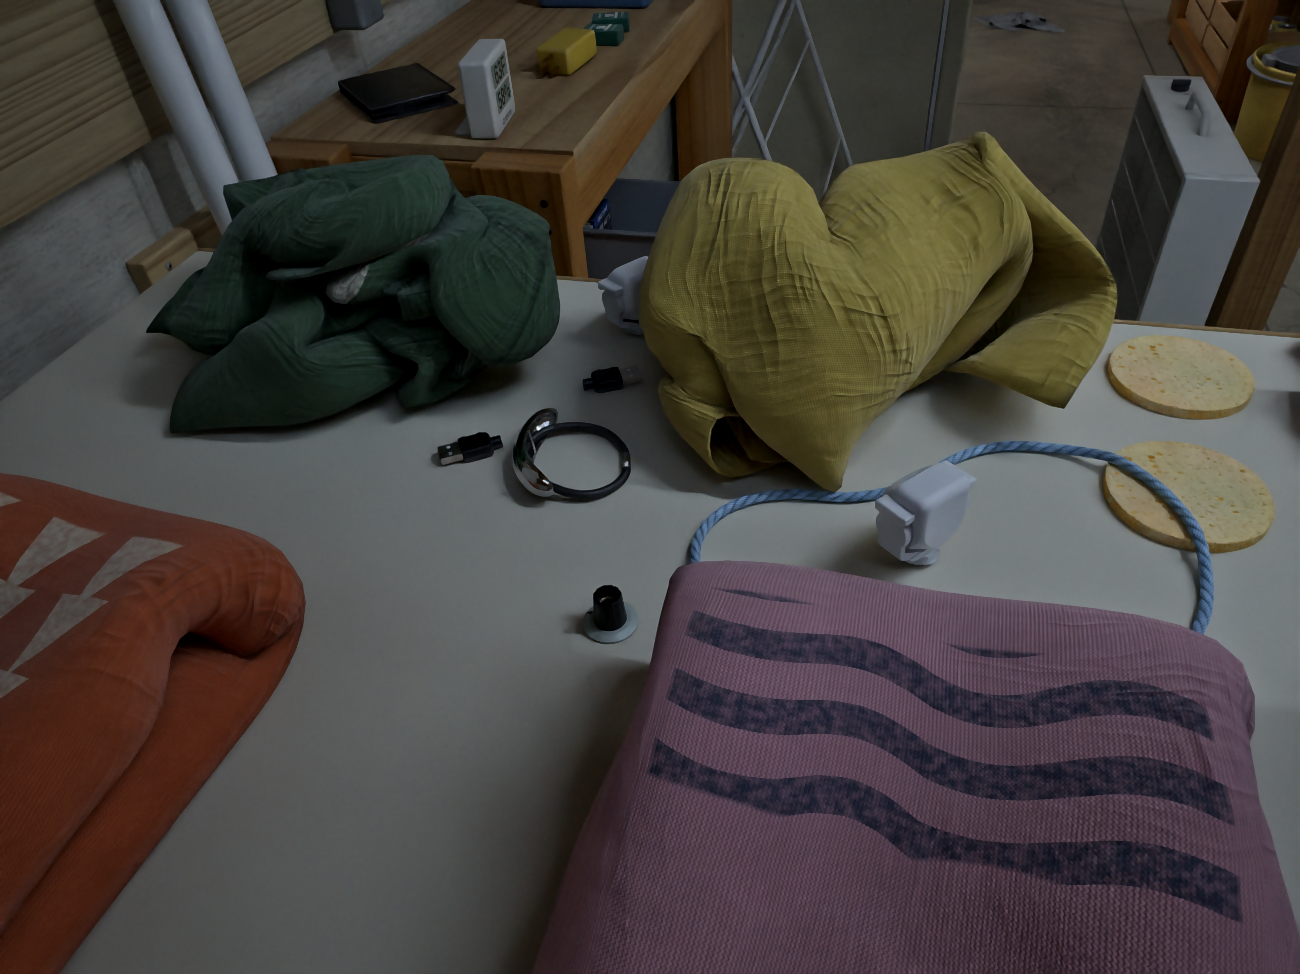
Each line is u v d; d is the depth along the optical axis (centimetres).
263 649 39.2
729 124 152.9
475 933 31.2
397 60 107.6
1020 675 28.6
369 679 39.6
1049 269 50.1
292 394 50.4
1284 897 23.1
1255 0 285.7
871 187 47.4
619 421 52.5
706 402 46.3
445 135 88.3
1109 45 375.9
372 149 88.8
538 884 32.4
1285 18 315.2
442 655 40.4
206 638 39.3
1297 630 39.0
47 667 32.2
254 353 49.7
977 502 45.9
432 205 51.0
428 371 51.6
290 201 50.8
